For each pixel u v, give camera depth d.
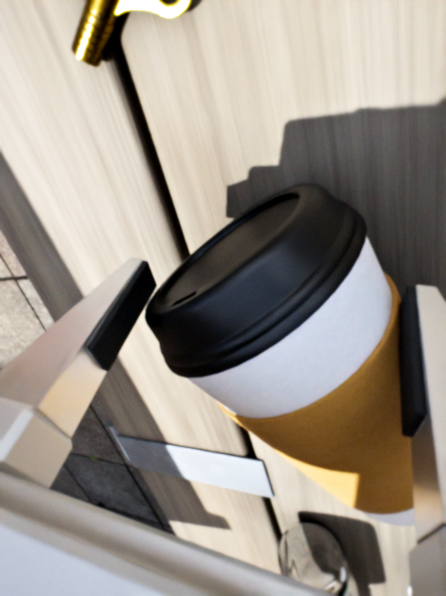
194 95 0.111
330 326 0.072
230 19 0.097
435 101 0.090
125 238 0.152
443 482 0.052
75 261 0.171
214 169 0.121
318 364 0.075
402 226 0.109
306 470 0.101
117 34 0.117
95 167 0.138
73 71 0.121
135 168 0.132
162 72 0.110
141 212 0.142
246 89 0.104
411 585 0.056
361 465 0.090
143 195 0.137
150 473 0.264
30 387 0.076
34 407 0.072
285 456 0.100
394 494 0.098
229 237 0.111
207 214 0.131
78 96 0.125
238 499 0.237
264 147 0.111
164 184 0.139
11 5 0.117
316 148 0.106
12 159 0.151
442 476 0.053
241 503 0.238
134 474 1.558
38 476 0.073
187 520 0.285
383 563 0.214
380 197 0.107
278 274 0.069
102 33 0.104
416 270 0.114
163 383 0.198
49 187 0.152
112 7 0.099
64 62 0.120
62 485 1.982
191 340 0.077
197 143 0.118
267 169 0.115
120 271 0.101
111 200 0.144
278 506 0.223
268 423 0.085
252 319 0.070
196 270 0.104
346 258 0.072
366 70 0.092
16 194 0.162
